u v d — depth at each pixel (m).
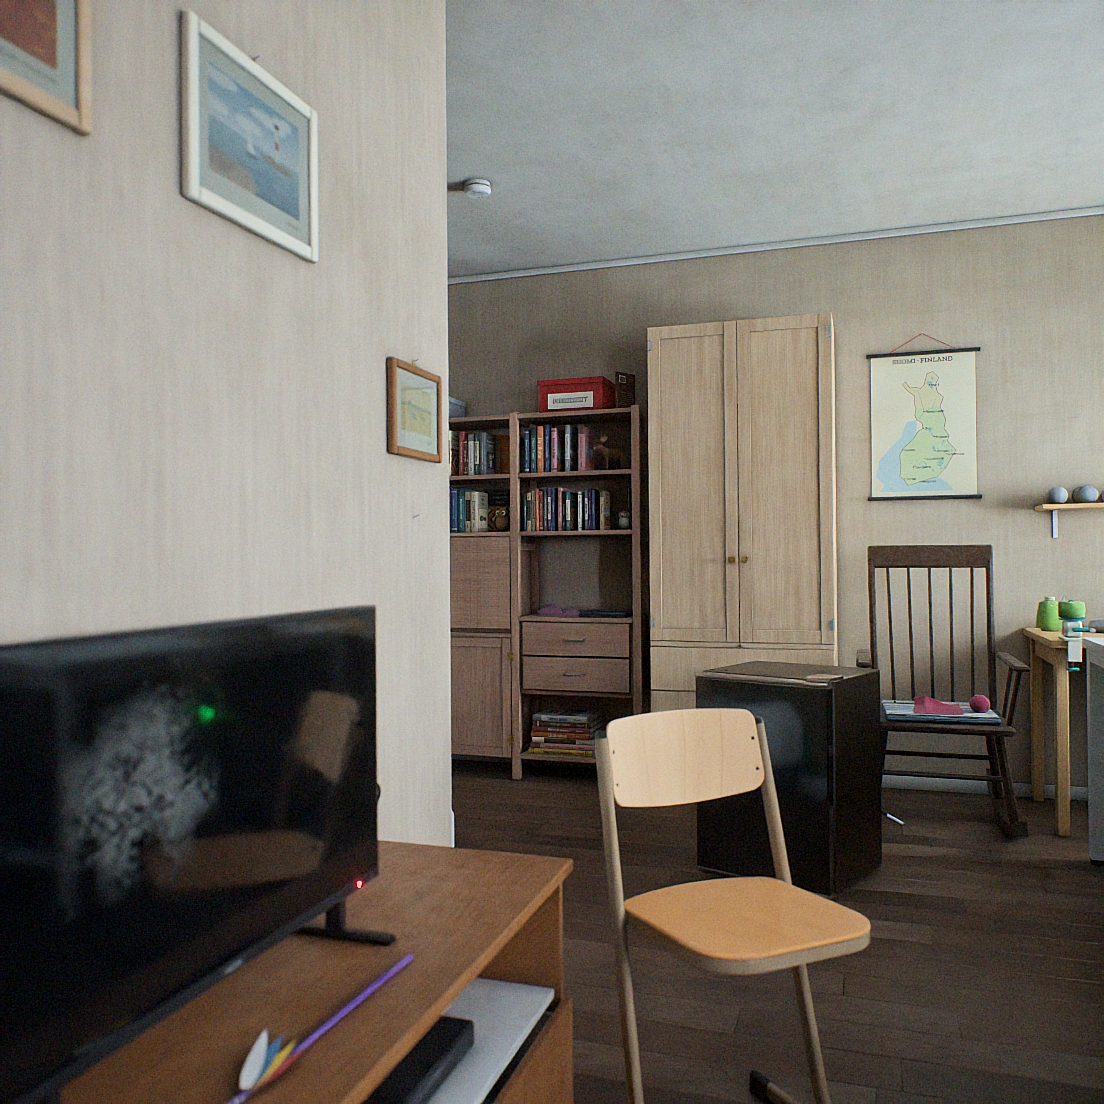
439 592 2.188
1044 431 4.114
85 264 1.196
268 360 1.564
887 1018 2.176
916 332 4.280
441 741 2.190
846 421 4.374
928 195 3.902
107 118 1.233
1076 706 4.071
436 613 2.172
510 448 4.546
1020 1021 2.157
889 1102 1.844
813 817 2.928
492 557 4.575
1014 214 4.131
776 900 1.696
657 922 1.600
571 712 4.616
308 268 1.681
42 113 1.129
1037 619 3.948
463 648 4.626
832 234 4.370
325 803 1.327
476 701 4.604
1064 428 4.089
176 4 1.361
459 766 4.818
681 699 4.210
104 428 1.223
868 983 2.354
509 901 1.514
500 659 4.565
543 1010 1.662
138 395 1.281
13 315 1.093
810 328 4.046
